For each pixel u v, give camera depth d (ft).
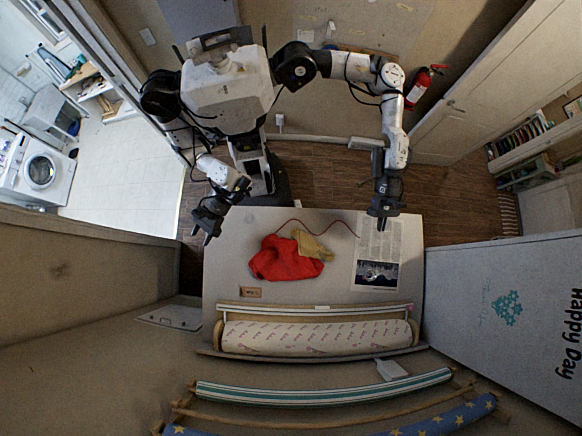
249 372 1.879
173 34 2.053
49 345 1.115
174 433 0.698
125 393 1.050
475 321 1.443
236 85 1.384
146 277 3.855
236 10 1.891
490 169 5.951
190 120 4.940
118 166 5.988
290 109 4.637
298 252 2.495
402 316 2.349
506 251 1.192
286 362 2.064
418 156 5.432
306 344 2.049
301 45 1.414
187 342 2.417
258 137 2.653
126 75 2.574
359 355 2.084
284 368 2.017
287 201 5.153
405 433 0.703
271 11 2.050
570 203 3.014
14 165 2.939
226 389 1.282
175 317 3.289
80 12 1.001
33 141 3.537
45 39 2.064
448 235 5.570
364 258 2.522
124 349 1.759
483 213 5.710
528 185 4.870
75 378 0.914
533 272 0.865
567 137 2.185
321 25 2.277
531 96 1.778
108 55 1.965
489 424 0.575
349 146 5.891
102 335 1.883
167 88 1.403
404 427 0.759
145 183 5.851
